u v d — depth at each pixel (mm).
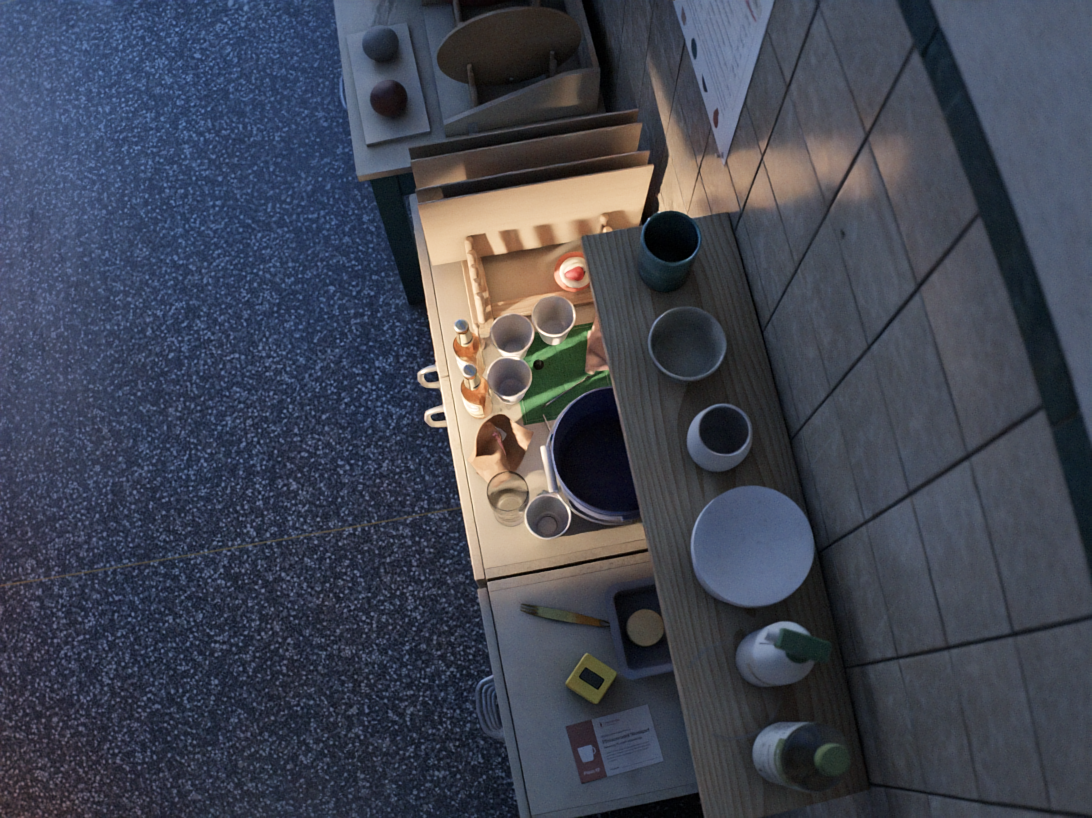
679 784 1792
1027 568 764
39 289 3036
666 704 1833
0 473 2875
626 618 1872
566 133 1849
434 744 2671
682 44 1531
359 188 3117
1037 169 648
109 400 2936
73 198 3122
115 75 3249
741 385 1400
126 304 3019
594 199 1877
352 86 2301
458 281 2058
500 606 1883
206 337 2987
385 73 2296
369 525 2834
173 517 2840
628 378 1403
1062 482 692
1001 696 839
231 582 2790
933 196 818
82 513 2843
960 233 785
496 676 1858
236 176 3133
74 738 2665
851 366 1096
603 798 1787
